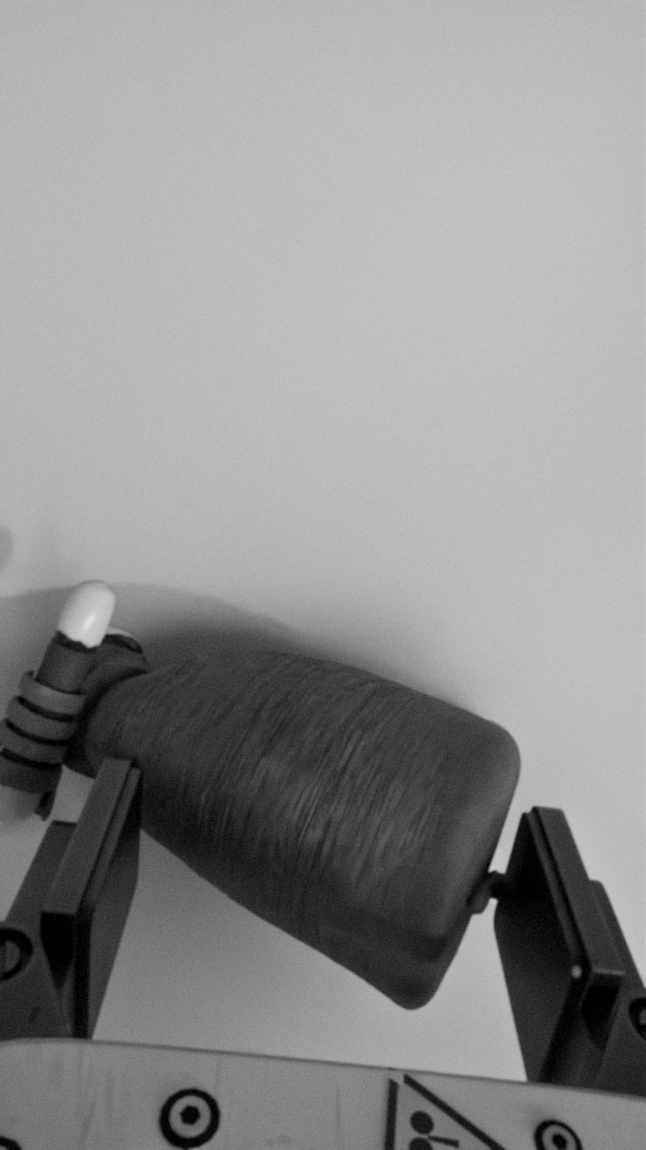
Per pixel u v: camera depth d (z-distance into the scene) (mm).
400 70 215
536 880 148
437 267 215
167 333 211
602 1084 110
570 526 217
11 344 209
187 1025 211
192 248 212
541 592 217
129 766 154
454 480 215
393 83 215
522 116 217
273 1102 87
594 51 218
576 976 127
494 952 215
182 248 212
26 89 209
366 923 139
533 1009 142
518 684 216
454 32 216
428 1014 214
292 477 213
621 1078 112
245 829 147
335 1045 213
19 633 209
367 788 144
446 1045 215
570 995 128
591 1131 89
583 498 217
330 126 214
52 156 210
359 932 141
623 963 137
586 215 218
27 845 209
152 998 210
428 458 215
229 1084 89
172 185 211
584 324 217
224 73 212
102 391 210
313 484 213
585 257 218
